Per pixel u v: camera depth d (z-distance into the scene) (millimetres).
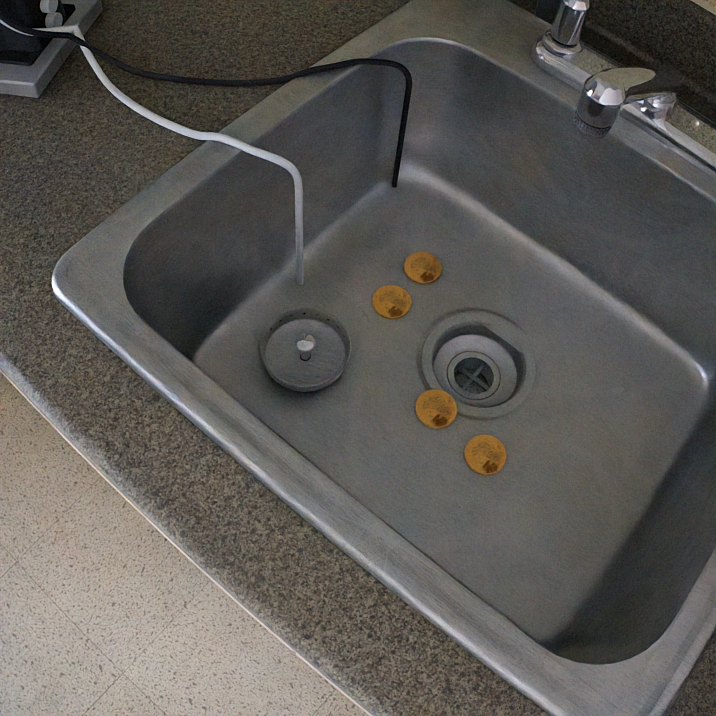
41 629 1232
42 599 1257
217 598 1286
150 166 544
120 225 510
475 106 669
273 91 589
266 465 436
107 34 618
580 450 645
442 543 600
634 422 661
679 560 467
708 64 605
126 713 1179
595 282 714
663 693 385
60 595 1264
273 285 696
